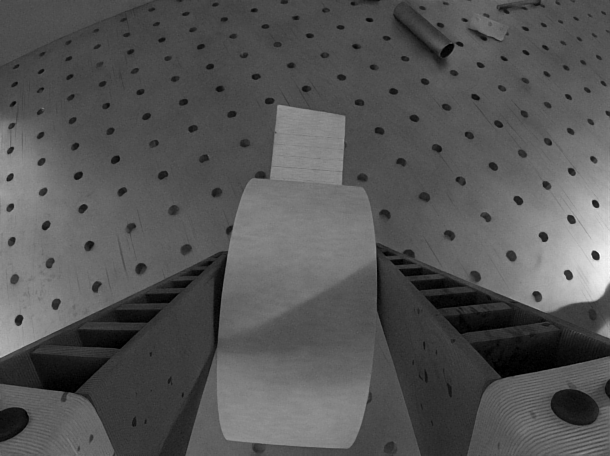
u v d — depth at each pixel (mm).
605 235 358
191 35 499
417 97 441
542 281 337
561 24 529
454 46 461
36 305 329
